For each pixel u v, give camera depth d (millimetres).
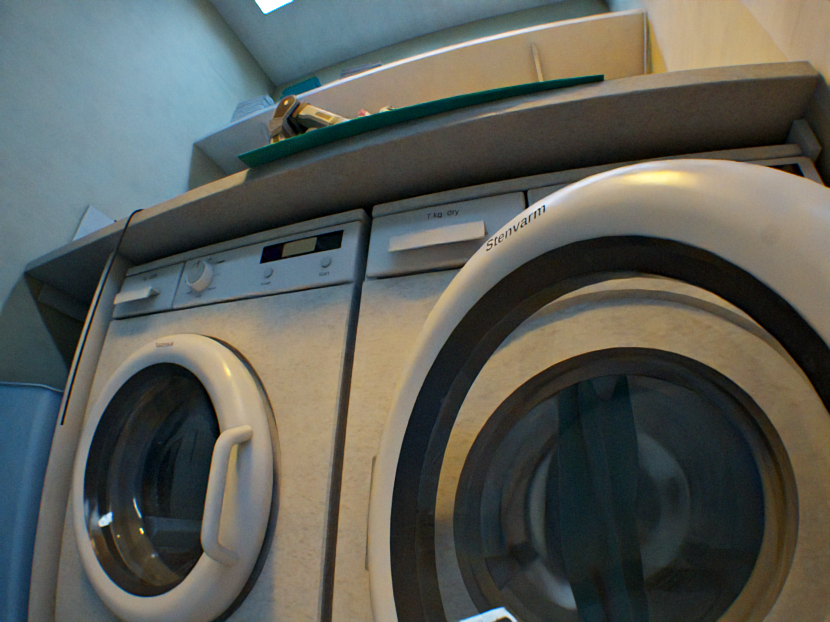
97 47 1113
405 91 1356
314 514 448
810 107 401
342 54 1950
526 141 517
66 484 622
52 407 652
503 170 569
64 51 996
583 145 514
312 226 641
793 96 387
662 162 206
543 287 290
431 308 509
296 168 580
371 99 1390
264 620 409
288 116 1027
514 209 523
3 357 836
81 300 1055
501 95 492
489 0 1659
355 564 409
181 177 1507
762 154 434
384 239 575
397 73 1290
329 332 547
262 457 473
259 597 424
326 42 1884
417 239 522
